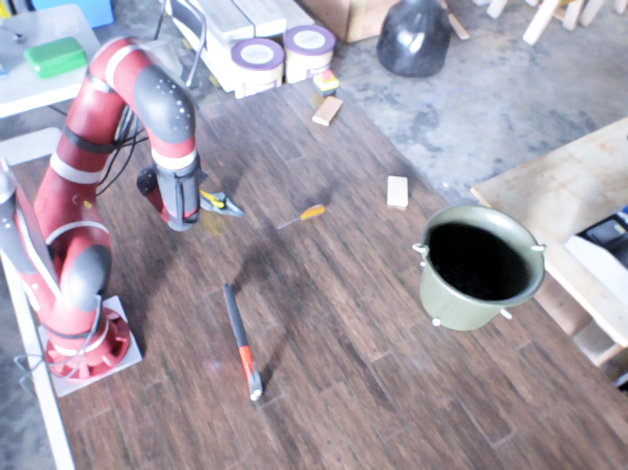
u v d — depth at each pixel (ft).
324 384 4.340
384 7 11.686
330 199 5.593
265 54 9.414
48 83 6.633
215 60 10.258
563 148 6.214
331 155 6.004
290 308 4.756
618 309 4.876
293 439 4.054
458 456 4.056
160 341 4.478
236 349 4.479
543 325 4.818
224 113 6.328
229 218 5.346
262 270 4.987
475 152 9.939
